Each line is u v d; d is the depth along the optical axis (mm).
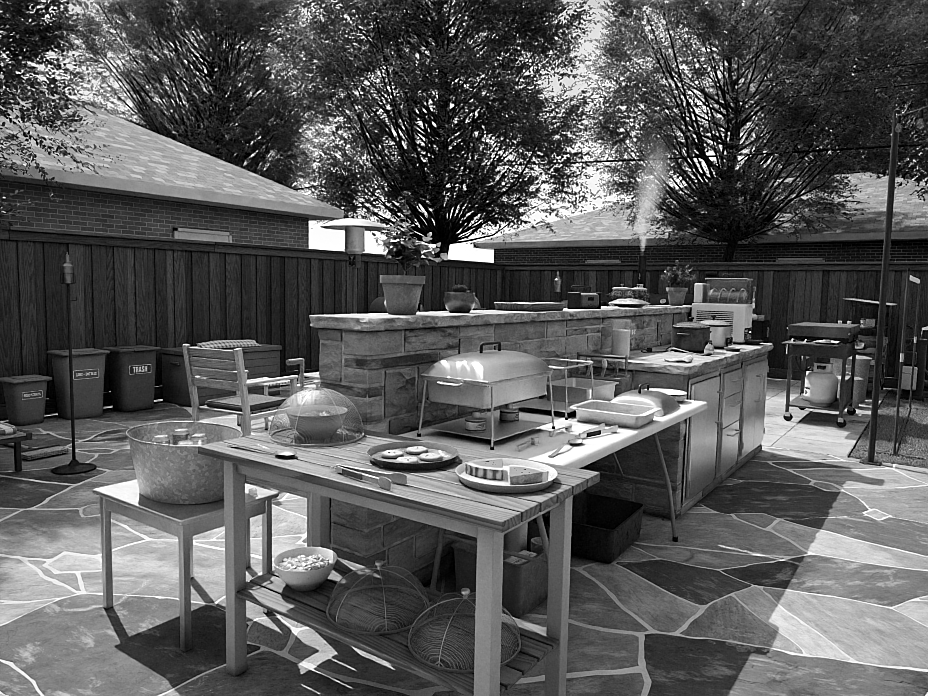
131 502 2615
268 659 2458
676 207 17230
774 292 10861
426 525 3030
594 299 4487
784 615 2869
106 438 5850
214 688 2276
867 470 5274
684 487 4077
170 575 3143
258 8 21590
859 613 2901
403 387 2833
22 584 3021
